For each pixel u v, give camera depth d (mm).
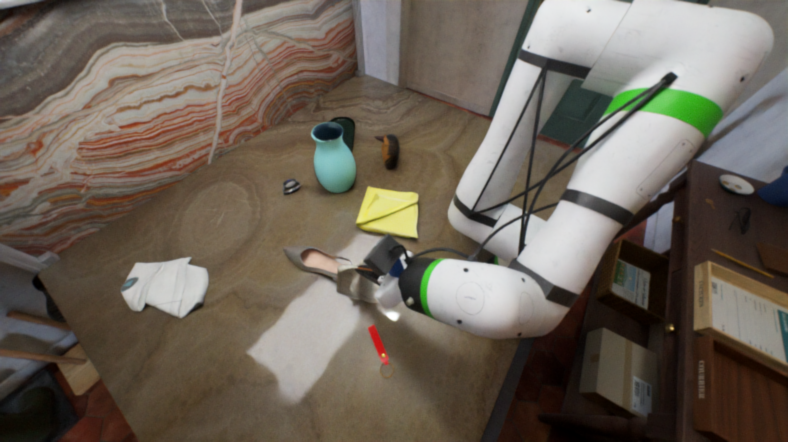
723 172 1126
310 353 673
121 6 697
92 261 823
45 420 1226
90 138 769
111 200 880
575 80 2141
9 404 1303
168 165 966
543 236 425
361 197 982
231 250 848
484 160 572
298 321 719
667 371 781
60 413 1282
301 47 1166
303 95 1298
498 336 336
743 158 1456
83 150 770
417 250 851
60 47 651
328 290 771
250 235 882
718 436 583
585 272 391
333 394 622
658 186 362
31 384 1351
